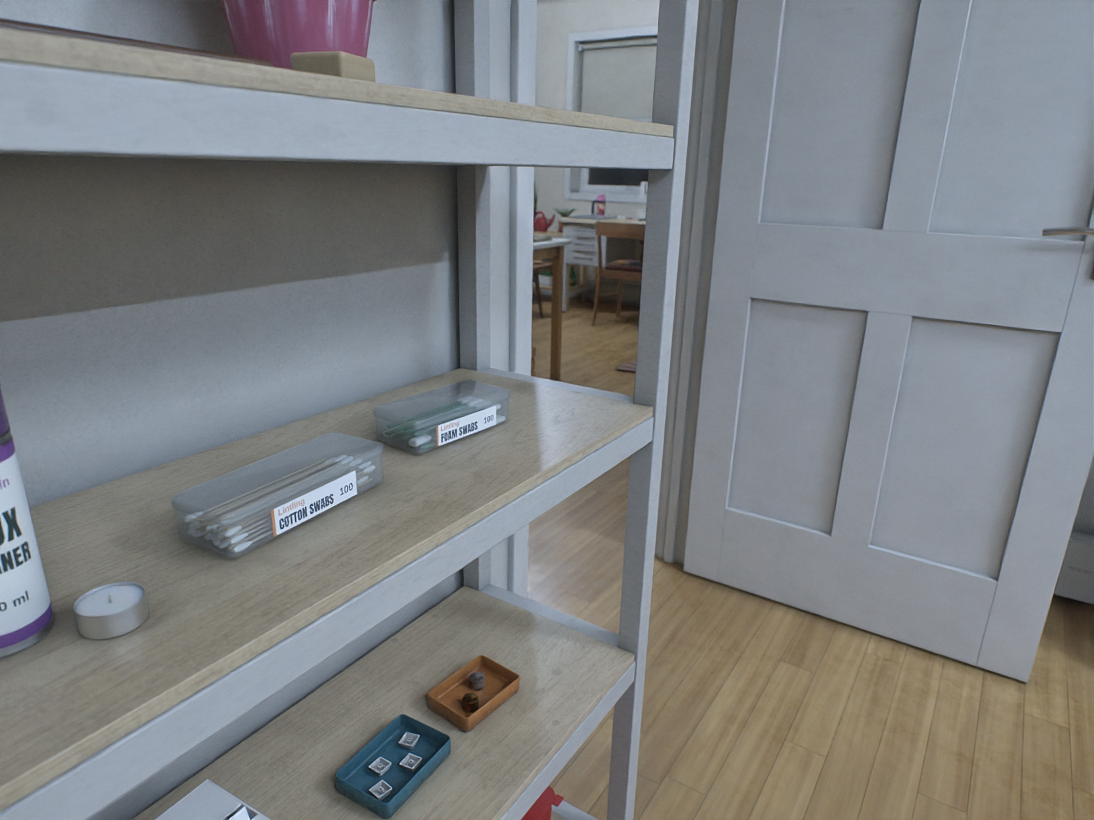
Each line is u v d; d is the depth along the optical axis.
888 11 1.498
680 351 1.987
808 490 1.858
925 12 1.453
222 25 0.666
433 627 1.048
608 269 5.440
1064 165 1.406
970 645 1.723
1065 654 1.791
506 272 1.109
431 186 0.936
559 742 0.845
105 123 0.311
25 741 0.357
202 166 0.676
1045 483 1.551
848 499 1.793
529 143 0.567
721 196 1.771
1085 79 1.356
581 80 6.188
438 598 1.126
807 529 1.878
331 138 0.410
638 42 5.759
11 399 0.582
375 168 0.852
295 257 0.782
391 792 0.766
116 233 0.624
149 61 0.323
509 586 1.294
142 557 0.525
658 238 0.825
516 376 1.004
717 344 1.876
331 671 0.956
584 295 6.560
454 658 0.983
